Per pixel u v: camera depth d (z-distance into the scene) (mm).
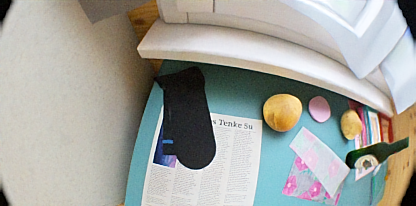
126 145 316
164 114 271
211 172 230
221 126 263
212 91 294
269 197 206
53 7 56
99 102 208
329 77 187
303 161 227
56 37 85
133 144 353
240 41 210
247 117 270
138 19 255
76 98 150
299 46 214
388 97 172
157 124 265
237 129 261
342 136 242
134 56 297
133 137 351
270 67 201
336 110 273
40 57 69
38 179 59
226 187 218
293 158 233
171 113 270
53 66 95
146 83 389
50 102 100
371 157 120
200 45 205
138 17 250
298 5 114
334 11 87
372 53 55
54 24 73
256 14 167
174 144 246
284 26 171
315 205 182
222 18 208
